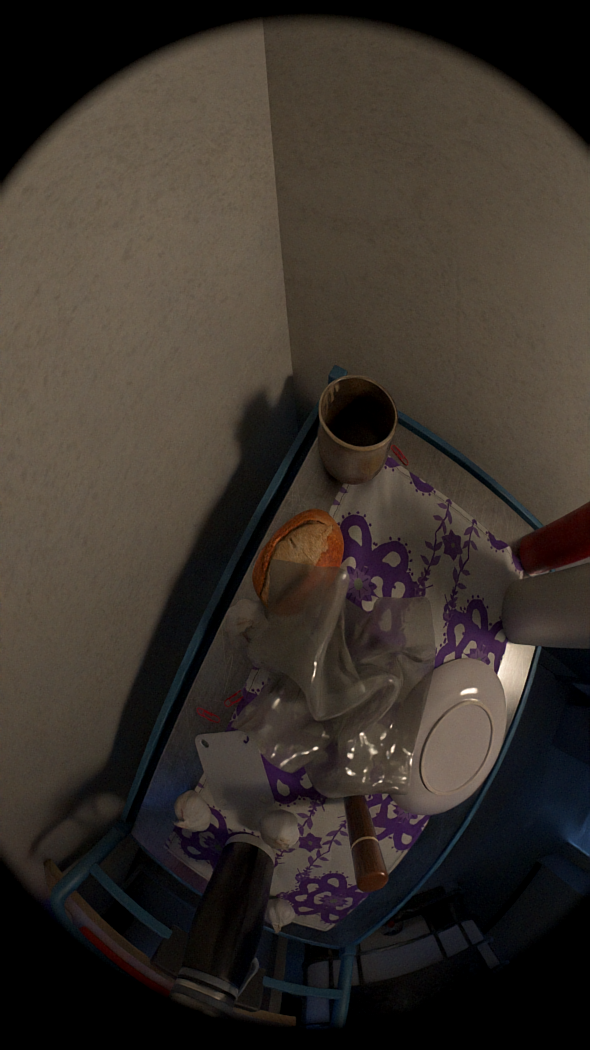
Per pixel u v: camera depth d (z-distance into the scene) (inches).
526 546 10.34
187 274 6.41
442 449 13.35
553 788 24.01
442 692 8.89
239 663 10.14
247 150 4.23
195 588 18.10
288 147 4.67
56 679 6.27
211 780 8.42
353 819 6.22
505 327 6.90
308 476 12.30
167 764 8.61
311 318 13.05
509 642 9.82
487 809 27.02
